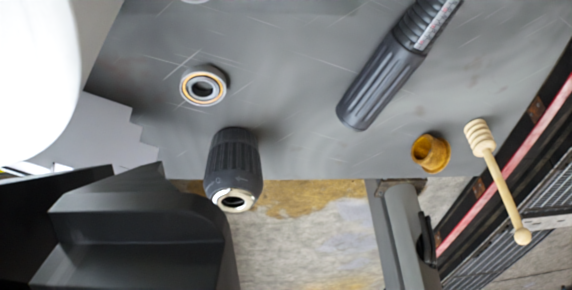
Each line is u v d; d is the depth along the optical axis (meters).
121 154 0.246
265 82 0.264
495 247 2.897
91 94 0.259
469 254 2.696
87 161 0.229
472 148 0.302
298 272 2.896
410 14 0.210
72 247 0.057
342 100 0.264
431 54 0.251
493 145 0.290
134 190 0.062
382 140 0.318
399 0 0.219
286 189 1.999
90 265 0.053
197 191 1.971
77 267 0.052
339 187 2.014
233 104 0.278
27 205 0.091
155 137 0.300
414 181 1.423
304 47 0.243
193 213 0.056
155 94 0.265
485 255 3.011
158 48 0.236
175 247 0.057
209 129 0.296
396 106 0.288
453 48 0.247
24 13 0.096
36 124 0.132
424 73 0.264
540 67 0.262
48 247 0.098
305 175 0.350
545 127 1.690
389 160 0.340
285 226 2.306
